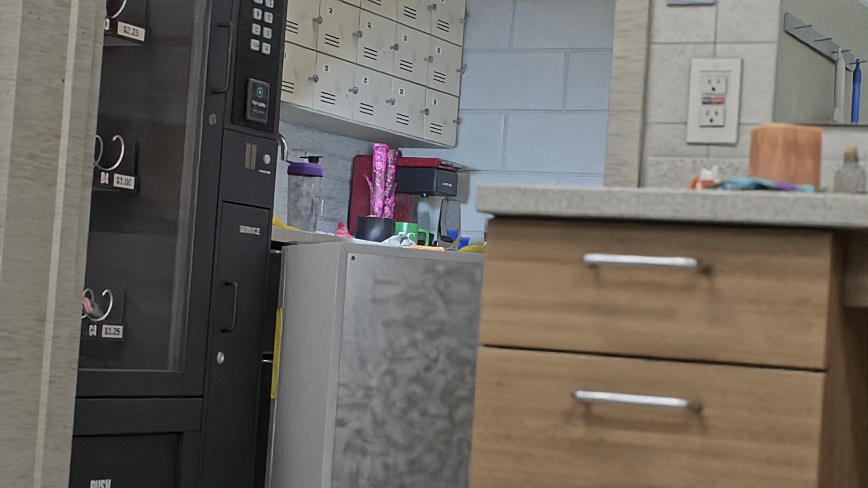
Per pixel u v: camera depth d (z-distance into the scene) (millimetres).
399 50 5726
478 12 6158
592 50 5967
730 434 1920
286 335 4032
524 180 6038
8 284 3048
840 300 1921
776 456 1897
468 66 6160
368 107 5567
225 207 3926
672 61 2540
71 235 3165
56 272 3136
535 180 6020
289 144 5658
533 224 2038
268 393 4371
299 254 3984
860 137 2415
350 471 3705
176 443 3826
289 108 5256
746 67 2491
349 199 6002
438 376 3772
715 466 1925
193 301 3835
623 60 2560
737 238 1932
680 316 1954
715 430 1928
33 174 3092
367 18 5538
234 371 3984
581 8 5990
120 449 3655
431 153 6200
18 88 3049
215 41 3866
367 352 3722
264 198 4062
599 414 1988
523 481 2022
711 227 1946
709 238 1946
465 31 6175
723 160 2476
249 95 3971
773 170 2103
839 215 1863
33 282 3104
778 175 2101
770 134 2109
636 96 2547
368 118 5569
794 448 1889
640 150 2545
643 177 2547
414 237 5584
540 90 6035
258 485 4349
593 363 1995
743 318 1923
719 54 2510
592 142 5941
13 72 3046
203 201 3852
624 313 1983
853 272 1923
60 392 3157
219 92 3861
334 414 3696
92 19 3192
